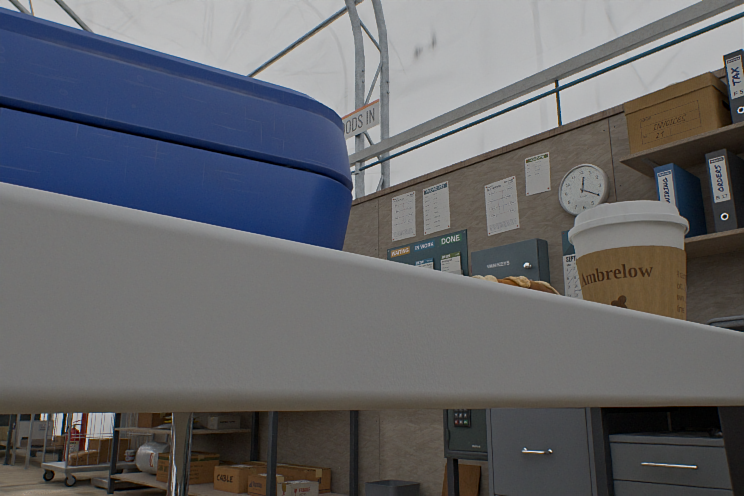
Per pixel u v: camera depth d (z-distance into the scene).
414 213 3.977
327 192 0.191
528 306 0.130
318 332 0.092
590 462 2.222
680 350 0.177
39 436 7.699
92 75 0.160
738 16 2.776
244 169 0.177
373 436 3.928
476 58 4.351
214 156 0.172
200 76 0.177
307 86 5.872
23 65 0.151
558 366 0.134
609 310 0.154
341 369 0.094
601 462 2.111
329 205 0.192
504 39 4.192
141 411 0.076
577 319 0.143
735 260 2.554
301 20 5.785
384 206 4.203
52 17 7.486
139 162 0.162
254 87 0.186
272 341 0.087
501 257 3.298
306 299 0.092
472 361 0.115
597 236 0.481
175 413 1.227
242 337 0.084
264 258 0.088
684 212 2.507
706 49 3.184
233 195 0.174
